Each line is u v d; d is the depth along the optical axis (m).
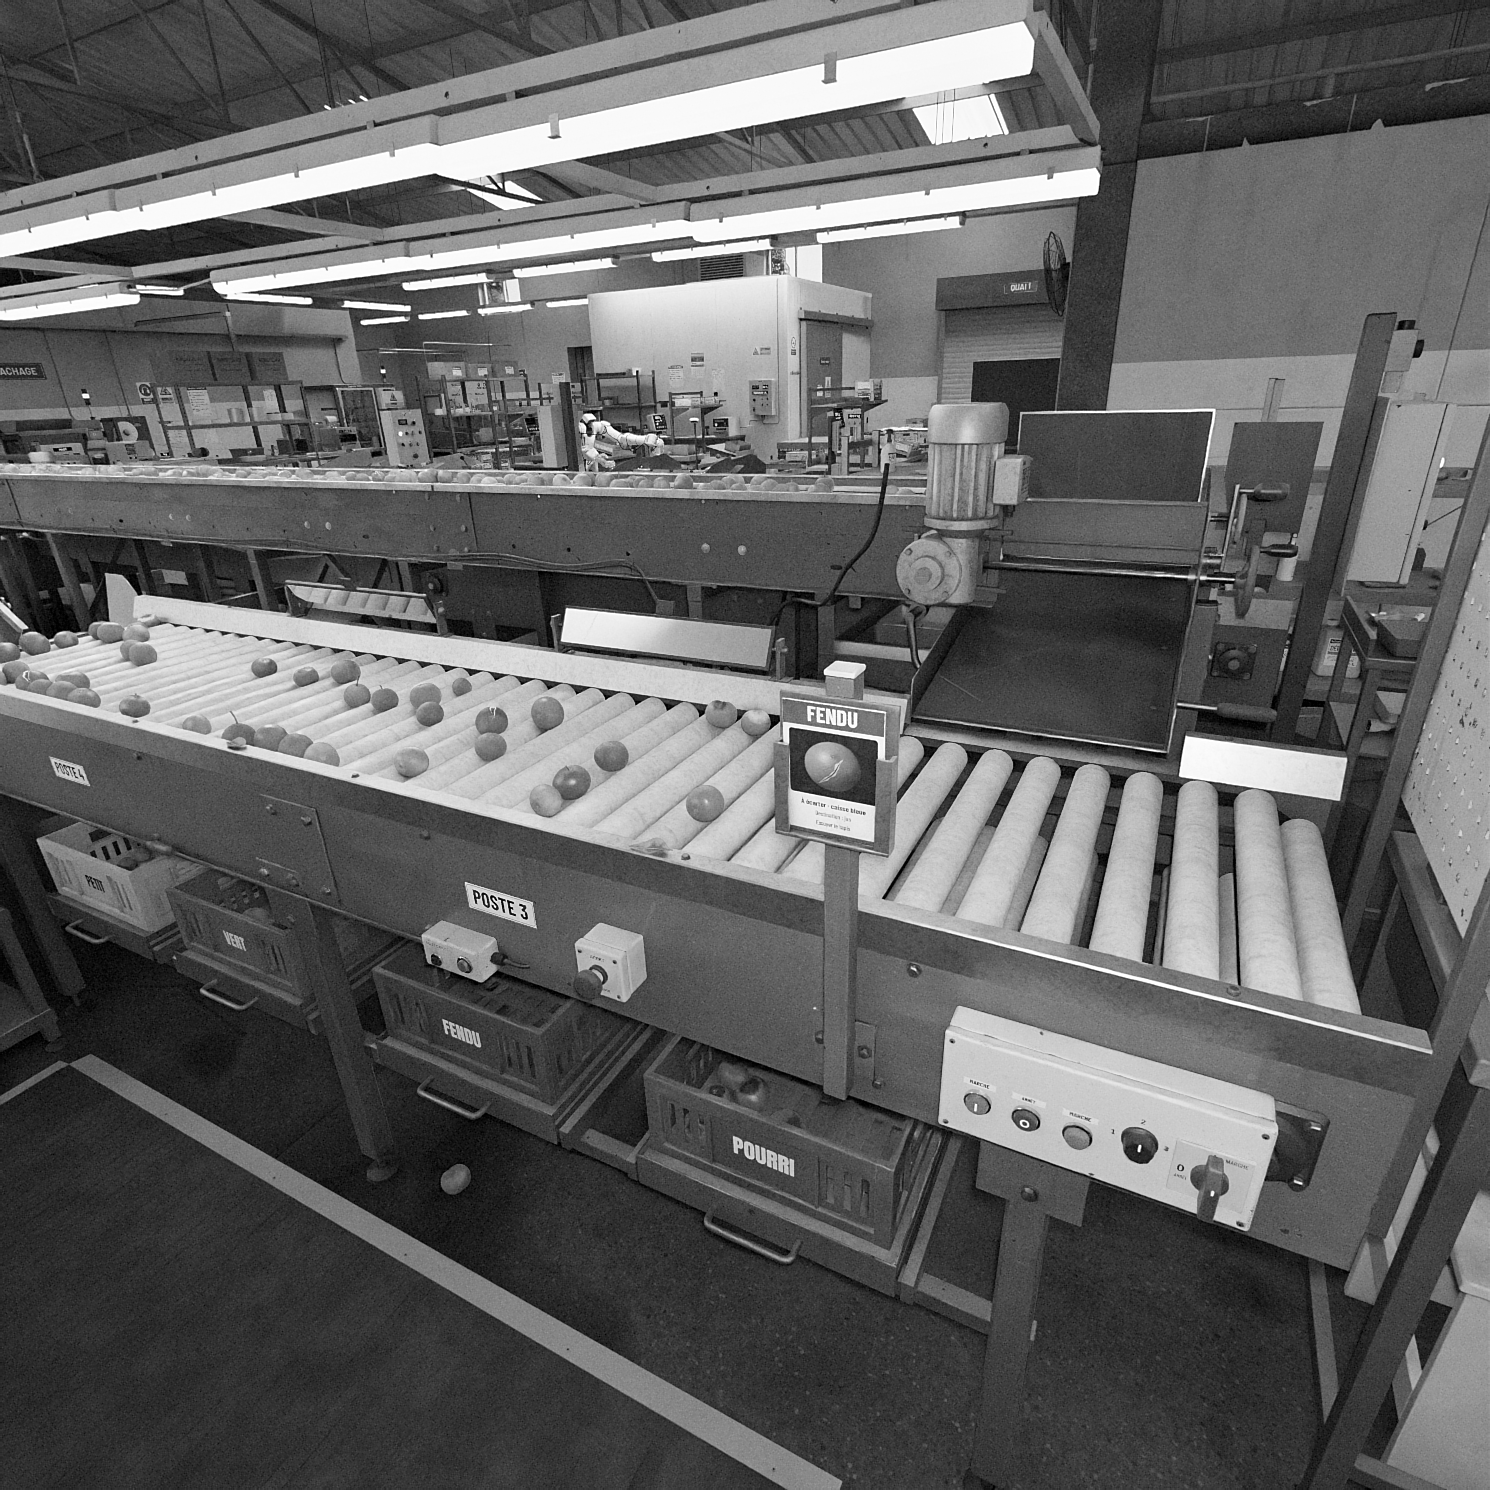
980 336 13.329
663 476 2.748
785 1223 1.223
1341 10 8.884
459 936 1.273
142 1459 1.330
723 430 11.961
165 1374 1.446
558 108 1.678
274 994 1.723
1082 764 1.401
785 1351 1.457
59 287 4.459
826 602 1.866
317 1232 1.687
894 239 13.448
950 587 1.630
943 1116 0.919
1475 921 0.842
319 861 1.410
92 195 2.397
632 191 2.708
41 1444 1.353
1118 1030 0.839
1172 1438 1.318
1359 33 9.237
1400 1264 1.015
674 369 12.374
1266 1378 1.391
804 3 1.443
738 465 6.122
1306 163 4.003
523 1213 1.720
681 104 1.572
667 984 1.126
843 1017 0.955
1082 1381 1.397
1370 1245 1.430
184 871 2.188
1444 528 4.269
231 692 1.846
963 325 13.385
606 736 1.548
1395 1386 1.229
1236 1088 0.793
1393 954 1.274
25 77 7.733
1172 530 1.559
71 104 12.533
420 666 2.004
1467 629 1.095
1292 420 4.392
